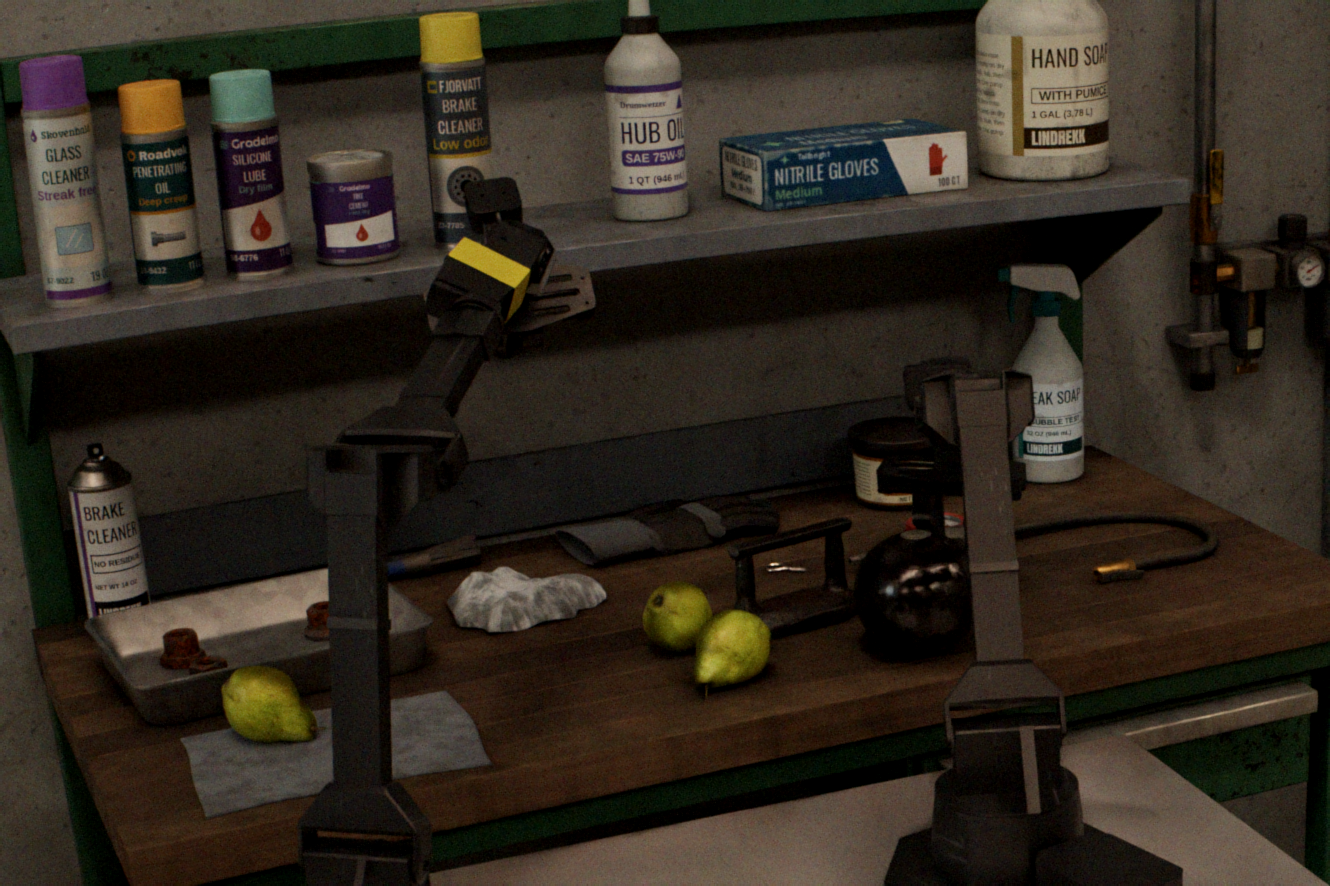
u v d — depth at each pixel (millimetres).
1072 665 2454
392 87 2569
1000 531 2106
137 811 2096
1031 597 2600
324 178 2336
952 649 2458
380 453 1788
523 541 2779
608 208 2628
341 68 2533
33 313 2221
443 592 2620
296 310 2315
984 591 2099
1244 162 3158
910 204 2627
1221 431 3294
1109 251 2922
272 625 2515
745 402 2925
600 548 2681
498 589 2540
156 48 2382
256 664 2290
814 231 2567
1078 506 2894
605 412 2838
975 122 2943
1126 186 2739
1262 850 2192
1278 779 2689
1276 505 3386
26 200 2411
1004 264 3035
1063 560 2712
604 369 2818
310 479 1819
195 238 2288
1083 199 2718
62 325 2202
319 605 2487
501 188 2151
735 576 2467
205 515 2617
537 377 2779
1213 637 2531
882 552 2390
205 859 2060
